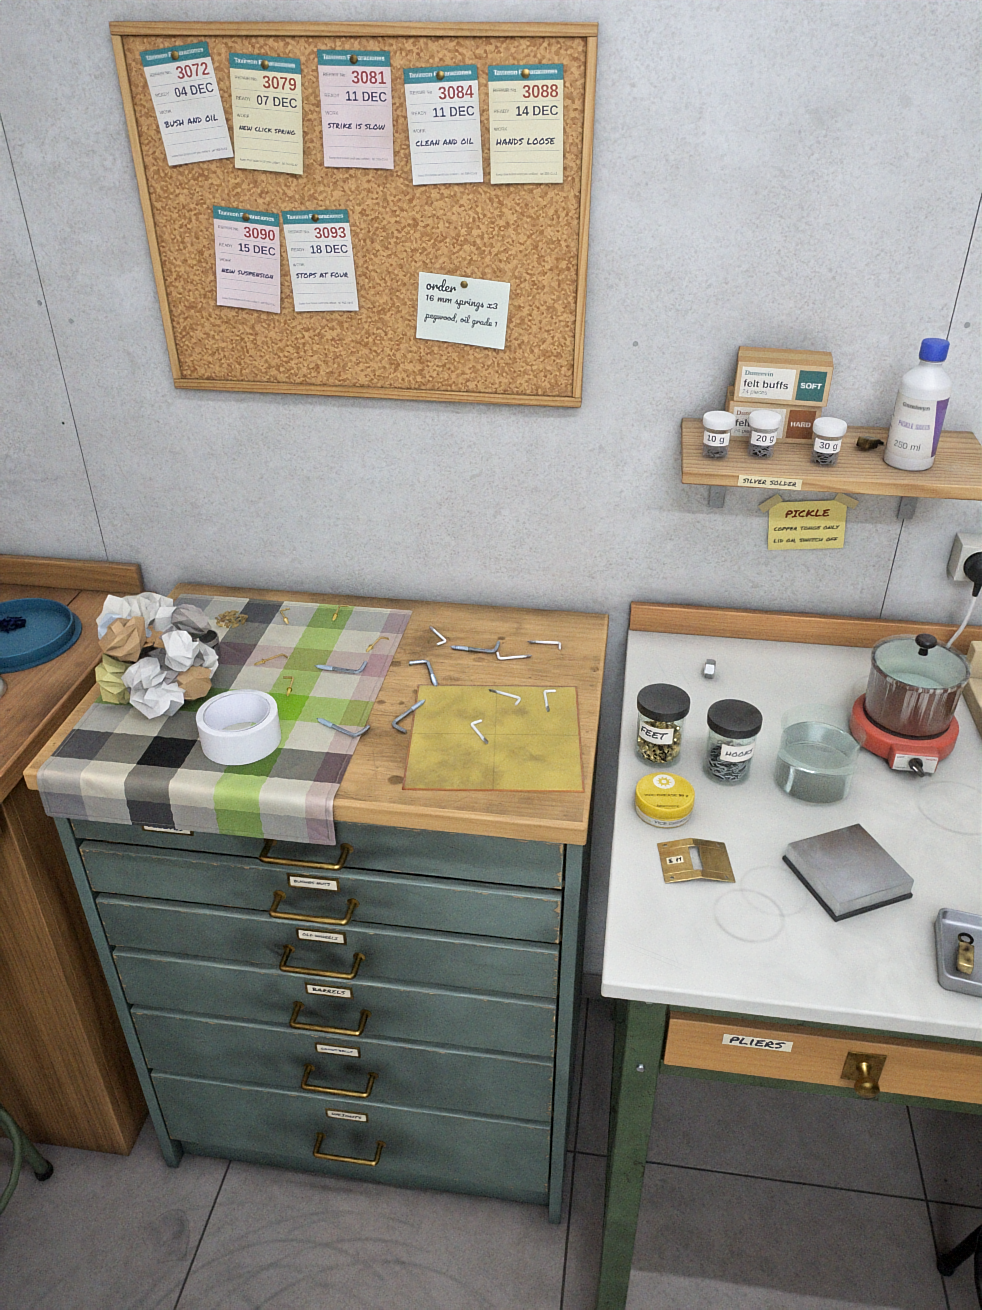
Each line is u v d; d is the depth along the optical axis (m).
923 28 1.118
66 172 1.337
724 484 1.245
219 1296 1.614
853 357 1.320
